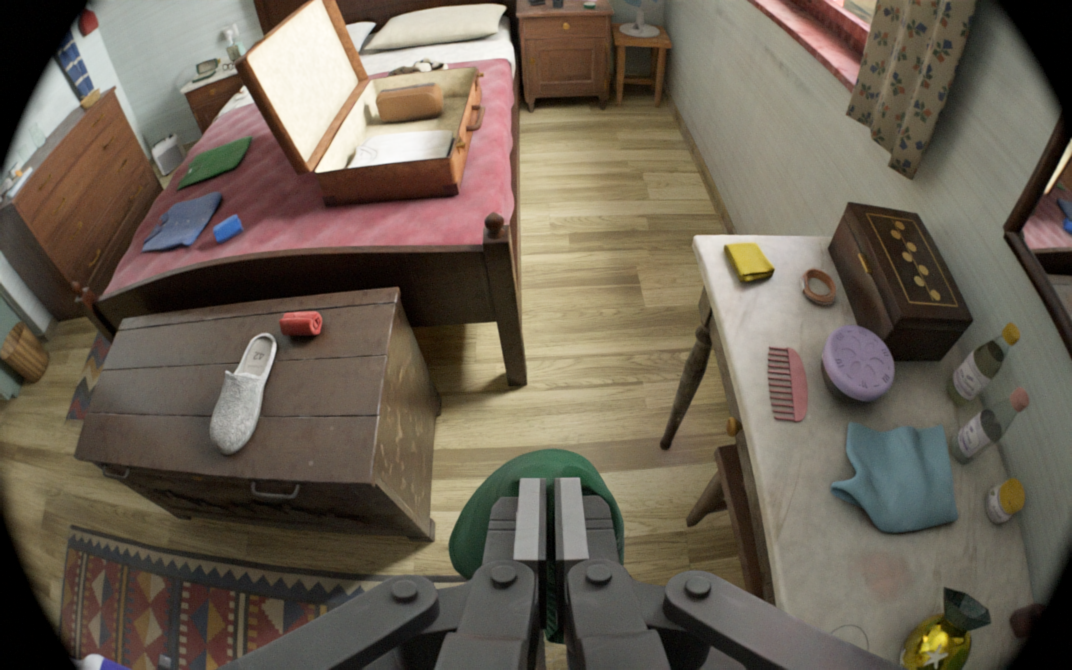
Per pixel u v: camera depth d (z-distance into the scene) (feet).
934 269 2.081
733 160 5.836
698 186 6.915
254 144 5.242
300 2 6.769
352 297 3.645
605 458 4.643
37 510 4.055
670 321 5.524
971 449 1.727
